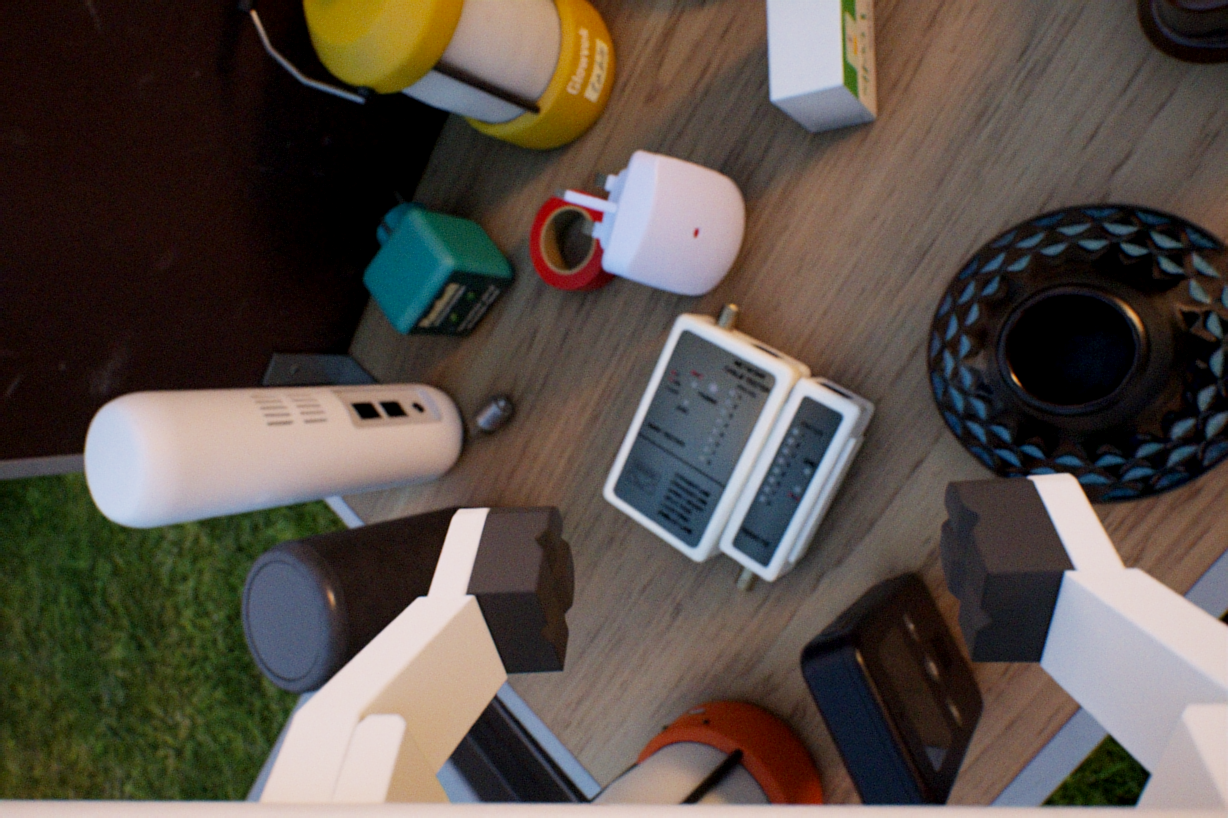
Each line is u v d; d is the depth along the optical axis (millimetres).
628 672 449
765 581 404
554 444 473
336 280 525
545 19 393
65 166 368
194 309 460
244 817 75
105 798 2266
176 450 352
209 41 382
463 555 108
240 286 474
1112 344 312
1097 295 196
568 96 416
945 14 353
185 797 2051
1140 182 315
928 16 356
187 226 428
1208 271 259
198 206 426
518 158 484
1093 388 315
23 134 349
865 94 353
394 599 392
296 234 481
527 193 480
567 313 466
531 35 384
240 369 509
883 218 369
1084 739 329
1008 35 339
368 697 91
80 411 445
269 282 487
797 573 394
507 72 383
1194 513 308
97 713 2275
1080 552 92
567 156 464
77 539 2299
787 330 395
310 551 378
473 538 110
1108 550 92
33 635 2504
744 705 398
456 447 501
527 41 383
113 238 403
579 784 468
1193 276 255
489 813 72
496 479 498
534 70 396
